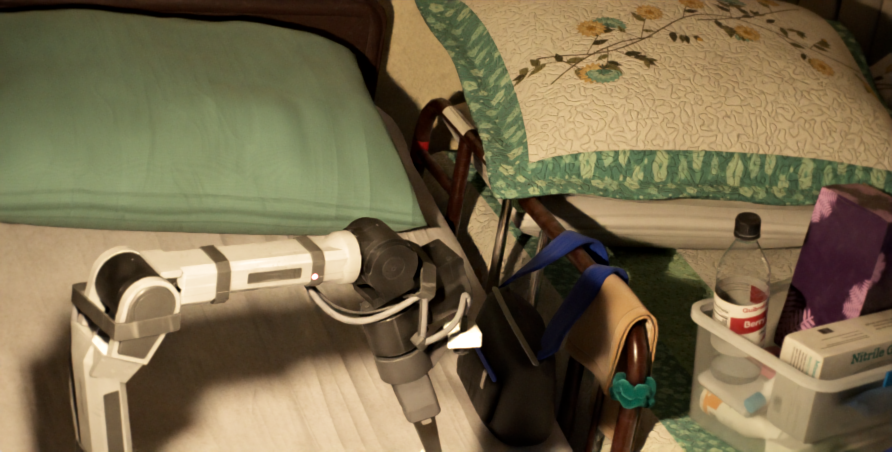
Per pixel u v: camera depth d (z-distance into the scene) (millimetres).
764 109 3746
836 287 3434
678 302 3777
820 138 3763
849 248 3415
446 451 3313
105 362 2604
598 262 3538
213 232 3572
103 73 3570
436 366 3462
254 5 3938
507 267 3840
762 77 3780
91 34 3643
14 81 3528
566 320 3326
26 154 3435
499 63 3817
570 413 3501
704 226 3889
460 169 3826
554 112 3678
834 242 3432
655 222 3863
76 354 2626
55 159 3445
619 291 3348
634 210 3850
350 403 3356
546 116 3679
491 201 3999
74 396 2691
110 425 2653
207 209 3525
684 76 3740
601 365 3360
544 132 3662
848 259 3417
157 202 3501
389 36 4175
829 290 3442
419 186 3826
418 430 2849
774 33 3885
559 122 3666
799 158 3755
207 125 3534
